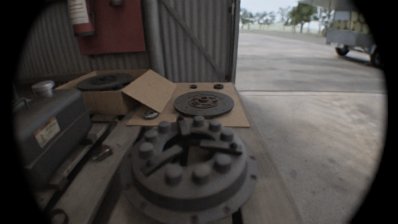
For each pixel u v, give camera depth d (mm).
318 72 2744
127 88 817
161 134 538
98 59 1621
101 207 507
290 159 922
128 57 1627
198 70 1832
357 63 3818
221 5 1533
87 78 1027
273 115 1392
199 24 1612
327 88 2003
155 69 1536
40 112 401
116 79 976
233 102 878
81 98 572
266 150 581
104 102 805
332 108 1491
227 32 1650
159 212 349
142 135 814
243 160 434
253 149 588
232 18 1509
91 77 1045
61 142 459
